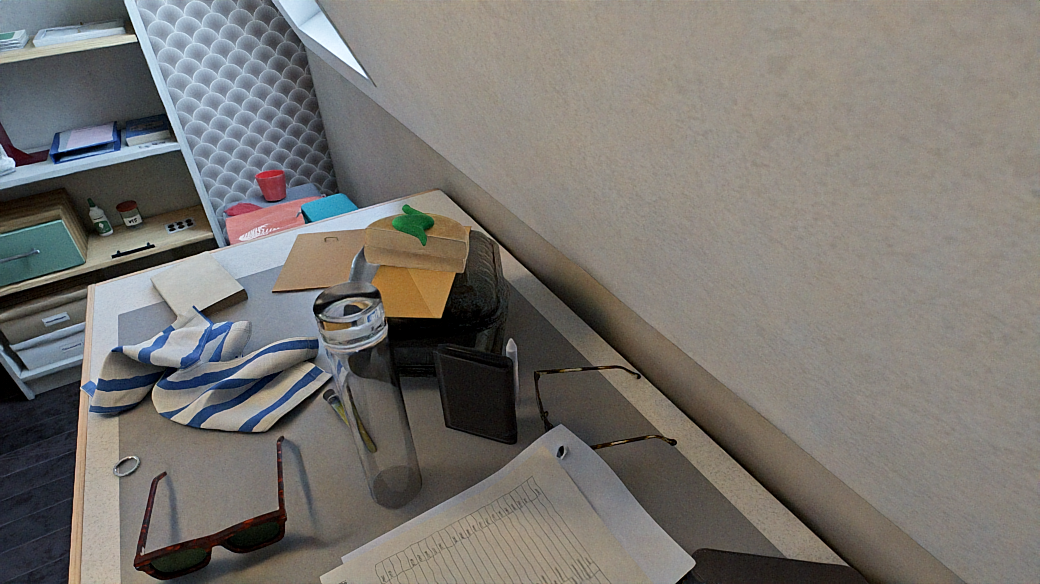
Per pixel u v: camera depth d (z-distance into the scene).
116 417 0.774
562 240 0.869
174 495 0.670
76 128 1.948
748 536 0.601
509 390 0.654
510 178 0.874
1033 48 0.171
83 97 1.929
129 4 1.647
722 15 0.273
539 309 0.929
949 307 0.279
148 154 1.862
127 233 2.114
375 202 1.998
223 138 2.237
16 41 1.608
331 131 2.283
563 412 0.751
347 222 1.190
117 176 2.096
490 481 0.667
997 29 0.176
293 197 2.248
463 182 1.208
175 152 2.154
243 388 0.799
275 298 0.982
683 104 0.352
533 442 0.666
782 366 0.501
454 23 0.601
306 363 0.836
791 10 0.238
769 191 0.340
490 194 1.104
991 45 0.181
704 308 0.564
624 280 0.735
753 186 0.350
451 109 0.885
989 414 0.308
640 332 0.804
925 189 0.243
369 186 2.000
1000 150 0.203
